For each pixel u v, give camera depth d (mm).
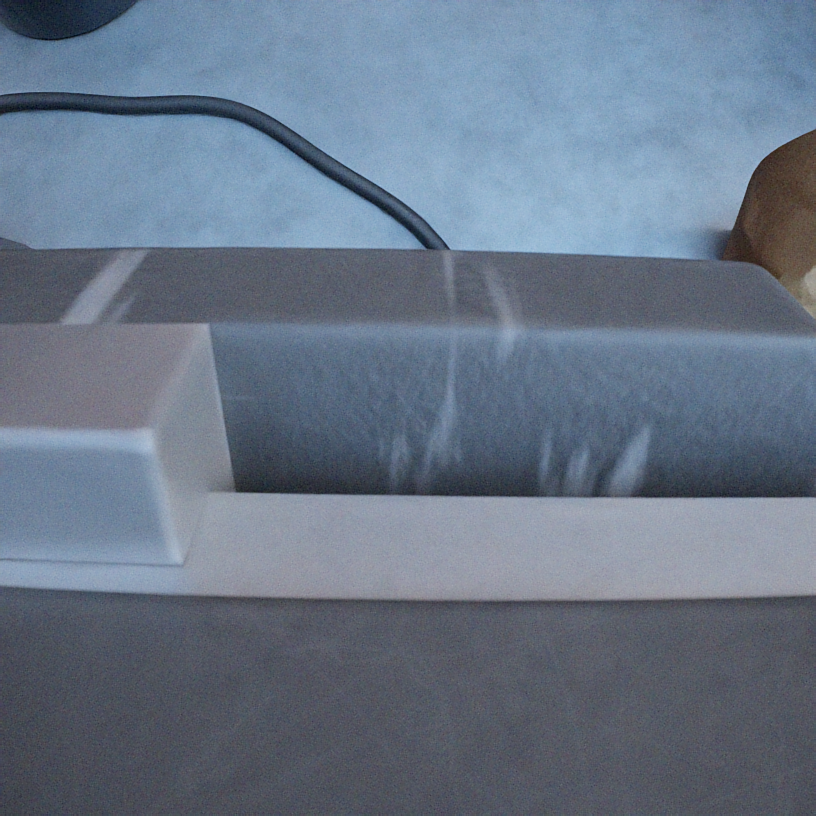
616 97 169
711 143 167
